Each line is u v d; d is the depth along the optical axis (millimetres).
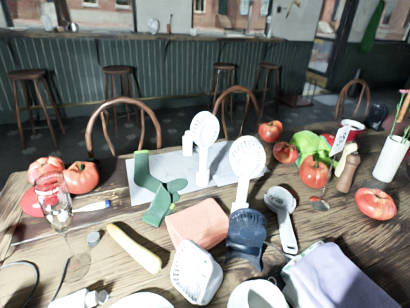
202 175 785
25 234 602
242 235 544
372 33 4531
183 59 3396
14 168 2116
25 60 2659
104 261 554
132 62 3131
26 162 2203
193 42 3352
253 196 784
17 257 549
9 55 2583
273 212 727
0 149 2357
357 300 482
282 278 547
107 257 563
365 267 586
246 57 3806
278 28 3826
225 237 623
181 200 746
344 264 547
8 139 2528
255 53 3843
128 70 2583
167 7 3028
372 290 500
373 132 1301
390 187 878
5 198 703
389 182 905
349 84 1702
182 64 3421
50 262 543
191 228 629
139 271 539
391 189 868
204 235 612
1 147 2389
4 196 709
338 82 4963
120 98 1064
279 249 614
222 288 519
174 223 639
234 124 3250
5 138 2541
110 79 3109
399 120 1418
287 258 590
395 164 862
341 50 4695
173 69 3398
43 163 756
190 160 941
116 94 3220
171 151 991
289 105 4018
